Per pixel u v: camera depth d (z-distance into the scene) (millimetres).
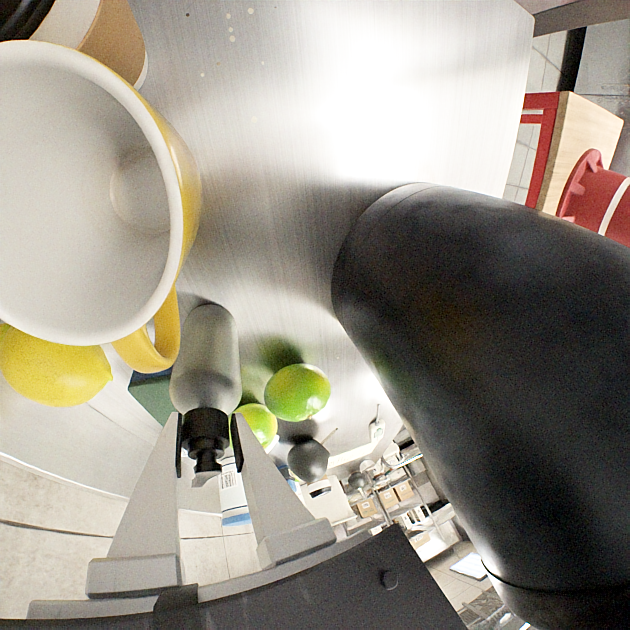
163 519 54
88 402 191
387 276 124
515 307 64
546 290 56
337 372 305
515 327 63
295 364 240
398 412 140
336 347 267
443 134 125
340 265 174
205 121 87
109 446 203
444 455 90
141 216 105
